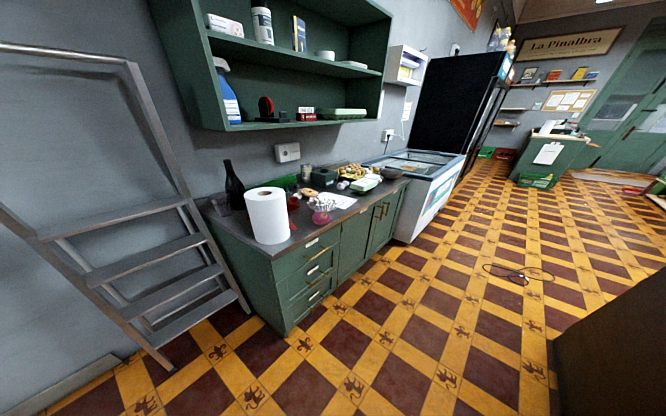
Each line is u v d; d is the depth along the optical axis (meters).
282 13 0.889
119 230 0.795
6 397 0.754
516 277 1.547
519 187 3.355
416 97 2.227
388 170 1.482
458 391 0.918
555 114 4.481
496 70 1.822
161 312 1.068
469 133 2.150
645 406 0.607
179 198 0.846
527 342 1.114
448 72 2.022
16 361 0.733
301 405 0.868
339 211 0.974
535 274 1.577
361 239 1.310
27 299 0.689
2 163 0.548
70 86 0.577
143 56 0.654
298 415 0.840
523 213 2.509
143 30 0.632
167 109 0.750
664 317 0.683
